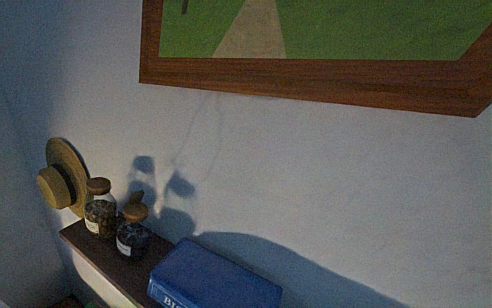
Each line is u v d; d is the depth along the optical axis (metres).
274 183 0.321
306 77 0.232
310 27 0.215
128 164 0.542
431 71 0.179
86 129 0.598
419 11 0.171
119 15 0.365
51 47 0.533
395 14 0.179
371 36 0.193
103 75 0.457
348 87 0.212
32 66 0.637
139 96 0.417
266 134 0.297
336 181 0.268
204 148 0.373
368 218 0.264
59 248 1.580
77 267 1.470
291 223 0.331
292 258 0.357
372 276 0.290
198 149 0.383
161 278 0.375
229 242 0.435
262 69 0.255
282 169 0.304
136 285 0.459
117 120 0.493
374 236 0.268
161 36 0.322
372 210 0.258
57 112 0.664
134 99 0.429
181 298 0.354
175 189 0.469
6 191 1.108
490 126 0.180
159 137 0.431
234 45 0.265
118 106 0.469
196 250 0.433
